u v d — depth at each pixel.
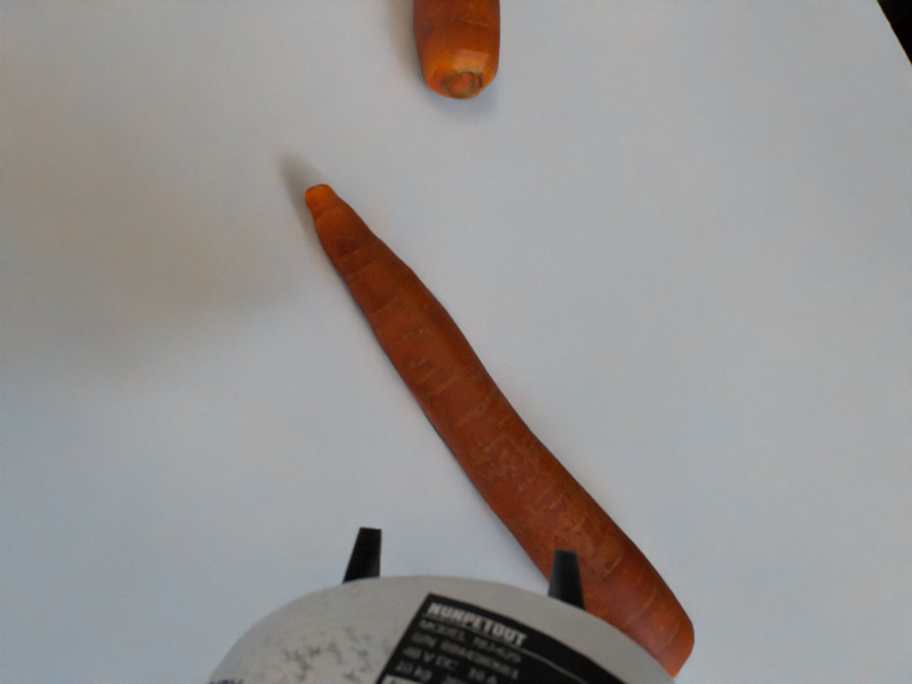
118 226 0.177
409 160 0.218
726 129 0.286
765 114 0.298
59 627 0.156
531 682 0.083
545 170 0.241
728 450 0.253
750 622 0.242
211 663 0.168
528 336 0.225
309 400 0.190
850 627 0.262
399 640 0.087
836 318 0.293
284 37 0.207
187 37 0.195
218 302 0.184
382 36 0.222
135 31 0.189
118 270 0.175
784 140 0.300
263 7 0.206
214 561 0.172
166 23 0.193
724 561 0.242
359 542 0.127
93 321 0.171
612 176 0.254
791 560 0.256
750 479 0.255
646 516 0.232
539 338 0.227
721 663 0.233
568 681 0.084
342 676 0.083
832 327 0.291
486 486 0.192
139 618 0.163
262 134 0.199
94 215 0.175
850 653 0.260
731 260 0.272
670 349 0.250
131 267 0.177
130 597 0.163
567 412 0.226
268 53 0.204
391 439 0.198
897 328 0.310
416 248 0.213
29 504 0.158
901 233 0.324
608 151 0.255
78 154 0.177
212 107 0.194
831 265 0.298
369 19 0.221
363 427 0.195
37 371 0.164
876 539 0.278
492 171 0.231
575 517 0.191
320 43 0.212
